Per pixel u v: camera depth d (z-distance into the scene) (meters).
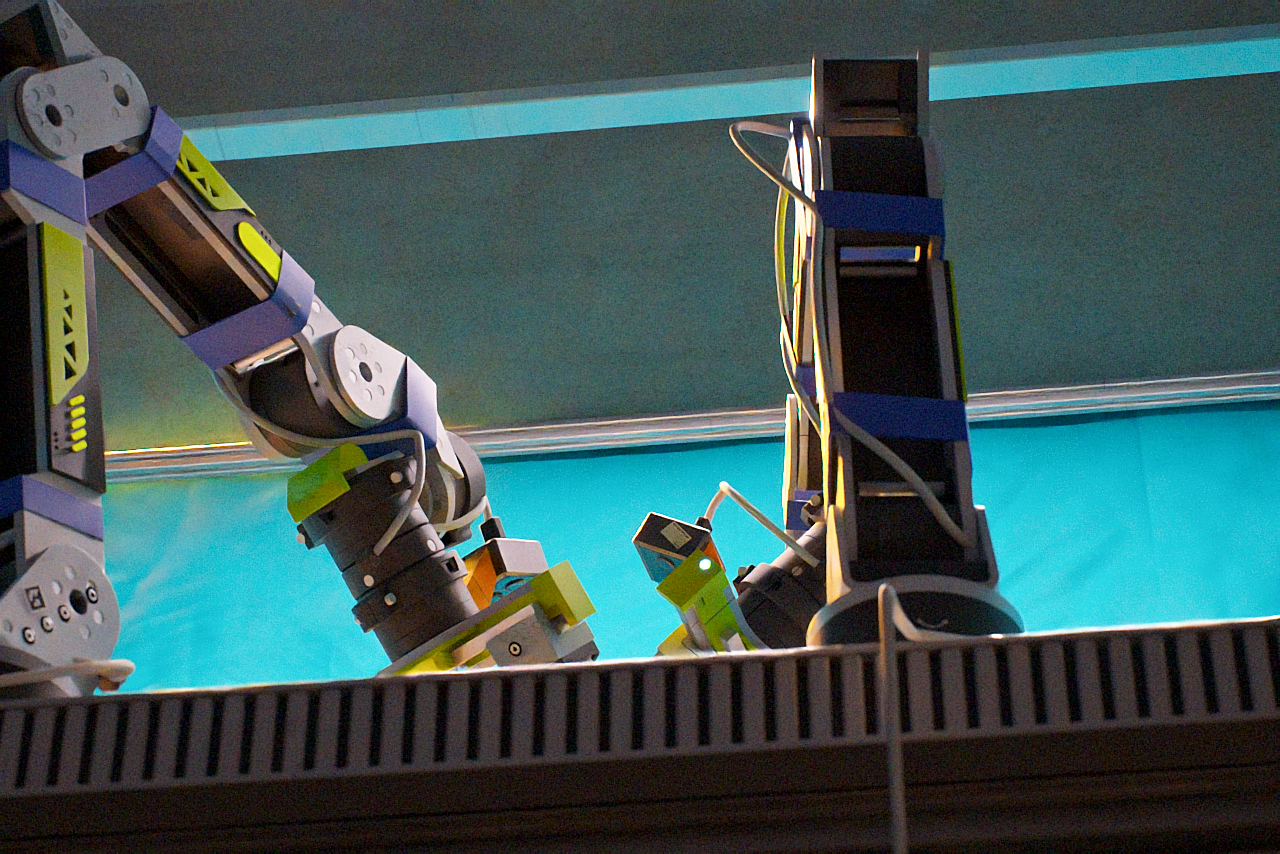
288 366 1.682
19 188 1.490
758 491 2.539
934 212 1.514
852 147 1.552
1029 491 2.508
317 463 1.681
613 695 1.165
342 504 1.669
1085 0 2.928
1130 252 2.729
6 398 1.507
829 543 1.390
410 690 1.184
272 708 1.182
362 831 1.196
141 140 1.592
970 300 2.713
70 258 1.497
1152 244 2.733
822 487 1.771
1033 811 1.156
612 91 2.282
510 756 1.158
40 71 1.541
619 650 2.462
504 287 2.775
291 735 1.173
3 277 1.540
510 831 1.190
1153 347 2.661
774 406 2.558
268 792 1.167
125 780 1.170
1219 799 1.148
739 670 1.171
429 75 2.950
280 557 2.565
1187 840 1.149
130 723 1.186
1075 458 2.523
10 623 1.362
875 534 1.356
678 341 2.716
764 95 2.279
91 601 1.415
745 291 2.745
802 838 1.162
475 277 2.786
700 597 1.660
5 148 1.496
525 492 2.572
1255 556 2.438
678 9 2.973
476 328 2.748
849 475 1.383
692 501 2.545
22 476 1.413
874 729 1.144
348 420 1.674
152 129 1.594
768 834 1.165
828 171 1.540
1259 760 1.141
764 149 2.849
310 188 2.873
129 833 1.203
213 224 1.615
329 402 1.682
